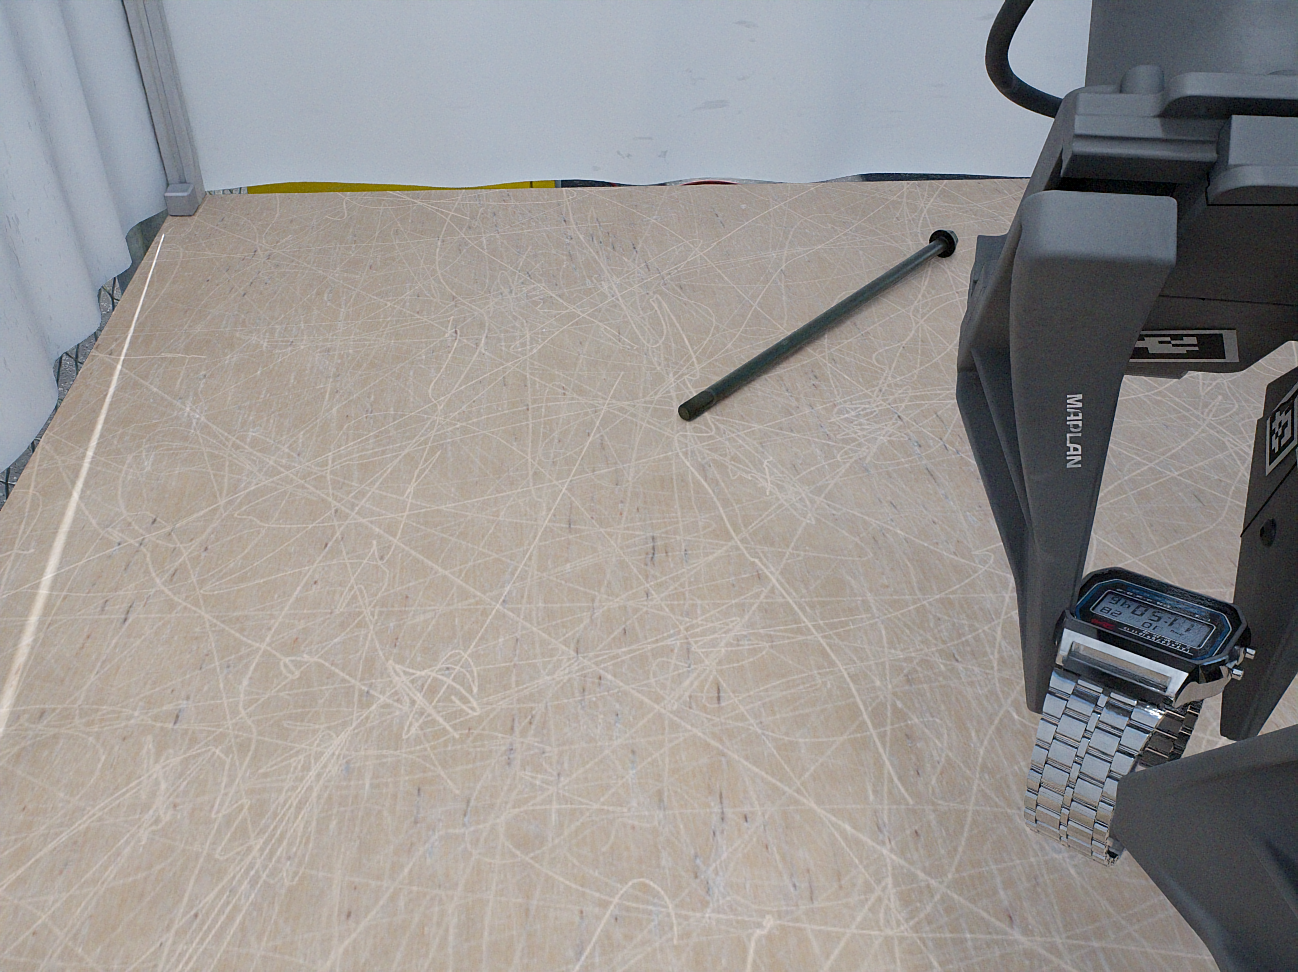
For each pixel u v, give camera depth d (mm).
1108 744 200
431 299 722
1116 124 166
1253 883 159
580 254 779
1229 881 164
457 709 447
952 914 380
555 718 444
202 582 503
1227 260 183
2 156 587
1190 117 164
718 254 784
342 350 668
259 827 401
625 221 825
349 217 819
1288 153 156
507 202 847
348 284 735
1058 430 195
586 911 377
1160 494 572
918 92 873
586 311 713
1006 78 267
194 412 612
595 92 844
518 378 647
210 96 814
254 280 737
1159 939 374
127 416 607
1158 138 165
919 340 693
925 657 476
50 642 471
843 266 773
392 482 565
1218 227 170
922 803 416
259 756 426
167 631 478
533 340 682
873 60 853
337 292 726
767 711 450
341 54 811
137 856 390
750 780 422
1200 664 200
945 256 784
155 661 464
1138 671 204
